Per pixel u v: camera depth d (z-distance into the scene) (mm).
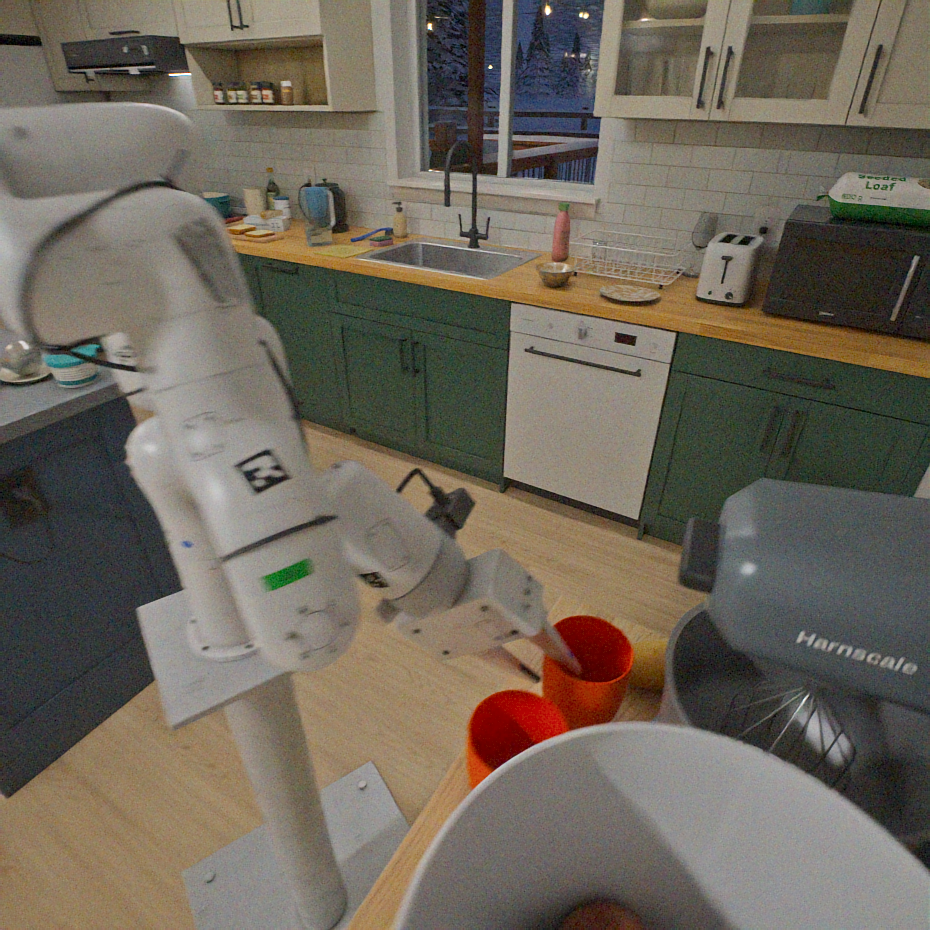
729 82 1726
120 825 1393
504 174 2680
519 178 2671
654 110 1860
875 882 276
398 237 2808
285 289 2697
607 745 322
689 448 2027
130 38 2661
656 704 665
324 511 385
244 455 373
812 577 340
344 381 2762
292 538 368
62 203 335
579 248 2514
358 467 454
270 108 2643
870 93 1574
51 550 1283
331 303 2577
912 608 319
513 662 587
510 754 575
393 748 1573
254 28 2472
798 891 316
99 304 347
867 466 1754
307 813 983
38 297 325
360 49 2522
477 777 495
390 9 2471
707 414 1939
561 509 2497
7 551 1287
